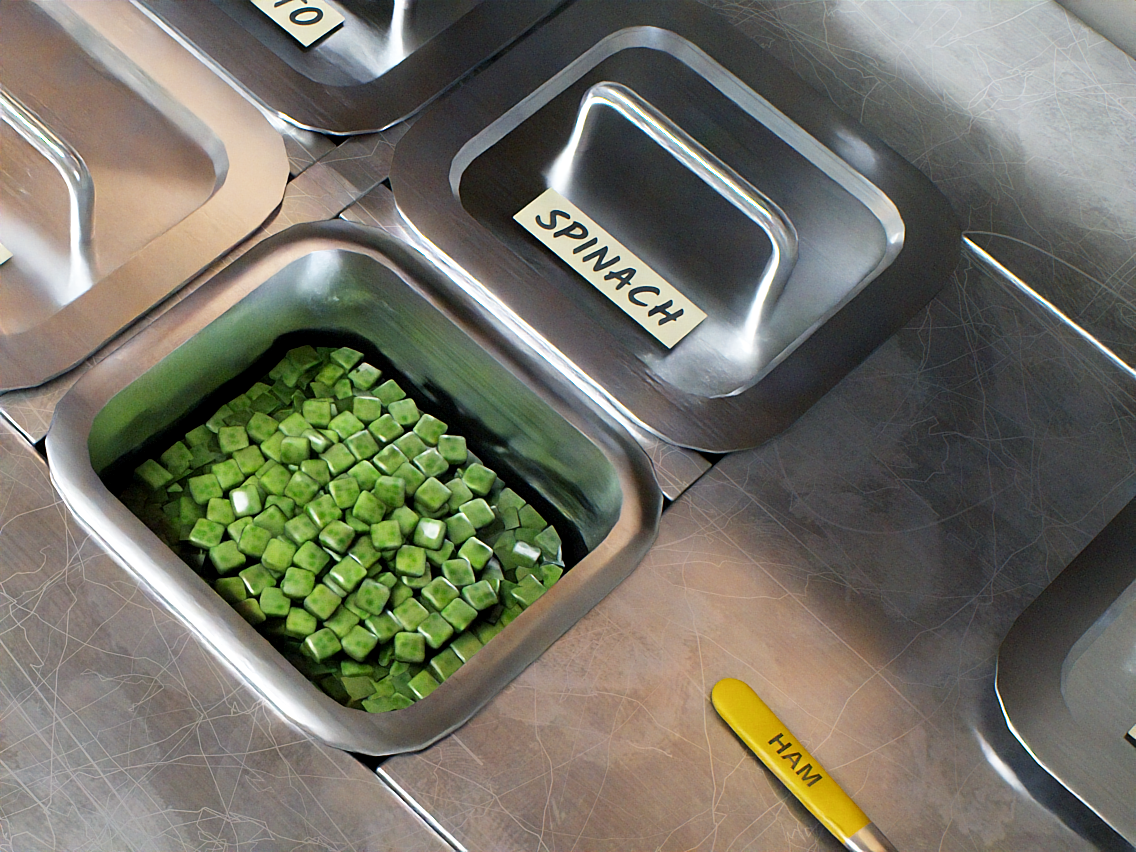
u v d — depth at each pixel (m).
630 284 0.788
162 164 0.804
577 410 0.757
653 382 0.762
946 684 0.720
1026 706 0.707
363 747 0.696
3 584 0.719
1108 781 0.696
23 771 0.690
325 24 0.836
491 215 0.801
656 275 0.791
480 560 0.770
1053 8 0.858
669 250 0.798
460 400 0.796
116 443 0.775
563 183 0.810
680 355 0.778
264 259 0.779
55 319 0.762
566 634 0.721
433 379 0.801
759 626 0.726
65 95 0.817
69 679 0.705
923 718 0.714
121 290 0.769
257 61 0.818
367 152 0.807
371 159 0.806
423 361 0.799
